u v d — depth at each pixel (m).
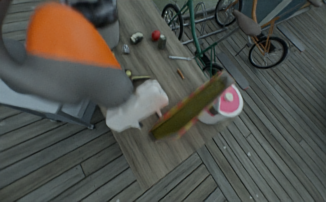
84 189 1.114
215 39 2.214
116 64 0.260
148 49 0.726
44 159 1.126
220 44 2.198
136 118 0.376
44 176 1.090
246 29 0.934
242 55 2.226
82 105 1.059
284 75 2.280
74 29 0.190
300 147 1.801
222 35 2.304
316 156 1.808
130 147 0.527
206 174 1.388
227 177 1.430
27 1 1.632
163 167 0.529
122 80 0.272
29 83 0.182
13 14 1.531
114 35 0.606
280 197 1.489
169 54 0.748
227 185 1.399
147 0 0.870
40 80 0.186
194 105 0.330
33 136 1.166
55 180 1.095
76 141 1.222
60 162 1.143
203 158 1.442
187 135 0.601
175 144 0.573
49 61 0.182
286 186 1.552
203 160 1.434
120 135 0.534
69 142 1.207
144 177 0.501
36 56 0.181
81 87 0.215
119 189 1.169
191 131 0.612
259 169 1.550
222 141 1.568
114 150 1.269
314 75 2.463
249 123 1.755
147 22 0.799
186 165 1.374
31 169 1.087
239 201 1.370
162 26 0.817
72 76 0.198
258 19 2.398
